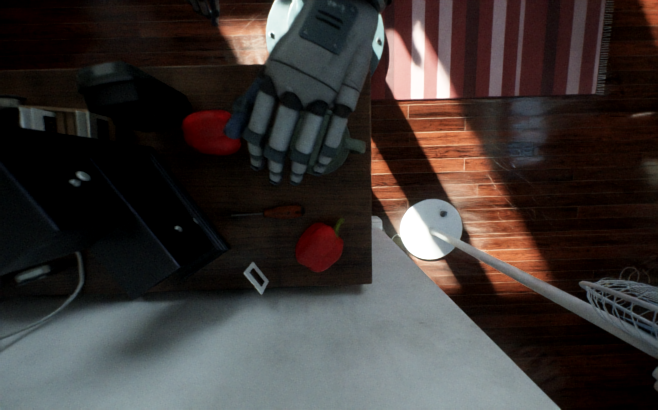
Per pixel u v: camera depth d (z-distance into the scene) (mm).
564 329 1351
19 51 1117
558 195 1249
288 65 177
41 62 1125
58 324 413
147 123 352
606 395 1413
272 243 457
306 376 291
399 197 1237
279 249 459
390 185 1228
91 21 1105
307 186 444
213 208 447
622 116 1200
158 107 332
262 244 457
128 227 332
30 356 339
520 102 1184
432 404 251
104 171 326
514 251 1285
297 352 331
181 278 446
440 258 1284
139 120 335
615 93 1185
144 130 380
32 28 1105
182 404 260
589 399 1414
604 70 1170
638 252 1297
